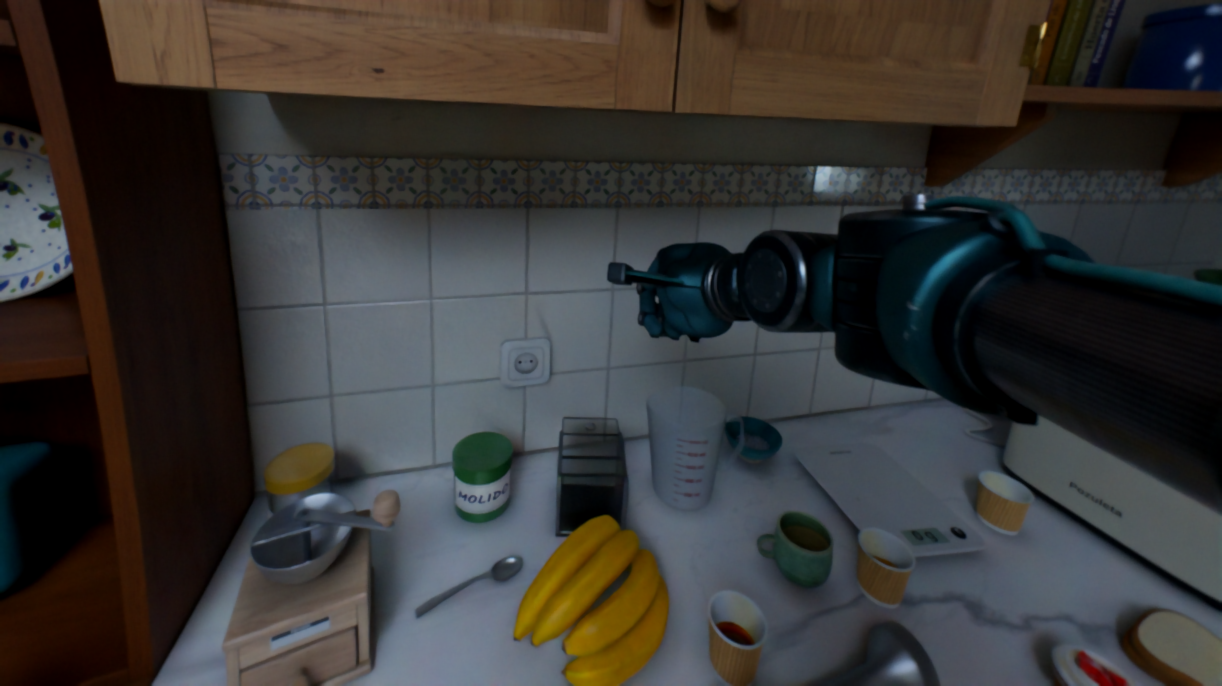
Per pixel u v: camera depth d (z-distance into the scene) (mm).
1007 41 581
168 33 379
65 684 536
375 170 717
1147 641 624
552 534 725
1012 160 1038
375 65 418
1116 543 773
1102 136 1083
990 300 200
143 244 511
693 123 838
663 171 834
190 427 596
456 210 761
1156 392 142
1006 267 203
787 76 519
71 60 430
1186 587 720
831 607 644
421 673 551
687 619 617
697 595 647
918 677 532
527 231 798
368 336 770
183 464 584
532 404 872
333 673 537
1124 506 762
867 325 265
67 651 563
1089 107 900
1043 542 773
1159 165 1143
